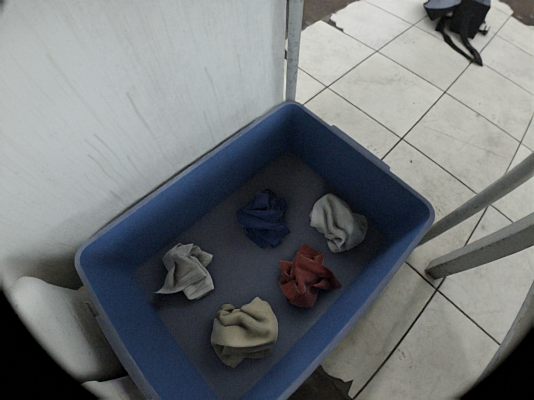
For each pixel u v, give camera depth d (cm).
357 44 117.7
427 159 84.8
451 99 99.9
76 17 27.8
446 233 71.3
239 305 51.3
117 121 40.7
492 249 44.1
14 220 36.4
